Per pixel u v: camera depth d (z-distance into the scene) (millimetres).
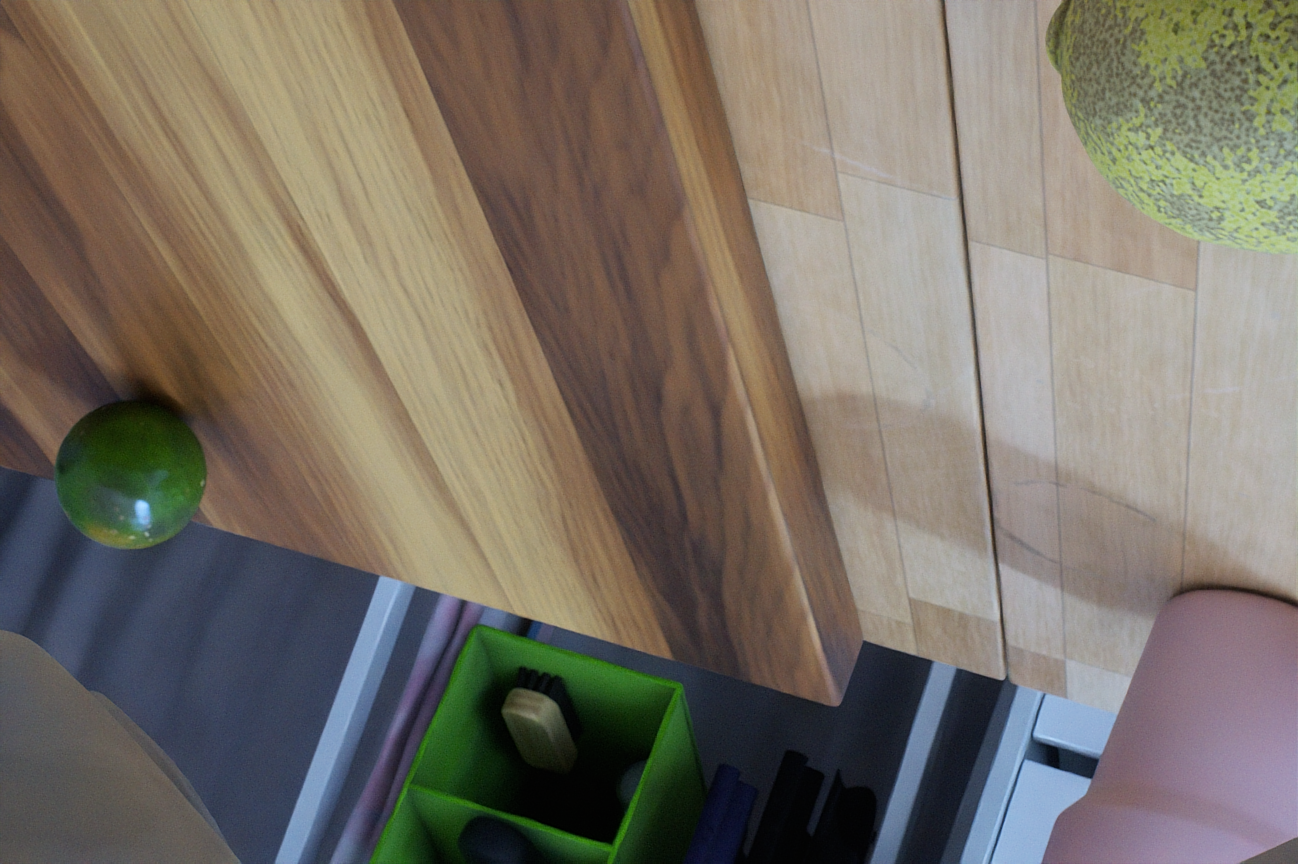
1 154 894
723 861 2157
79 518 1032
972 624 1053
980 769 2427
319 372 966
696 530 975
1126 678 1047
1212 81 566
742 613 1034
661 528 985
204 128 824
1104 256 772
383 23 729
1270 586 927
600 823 2470
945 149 751
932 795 2639
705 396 870
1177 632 936
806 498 962
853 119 754
